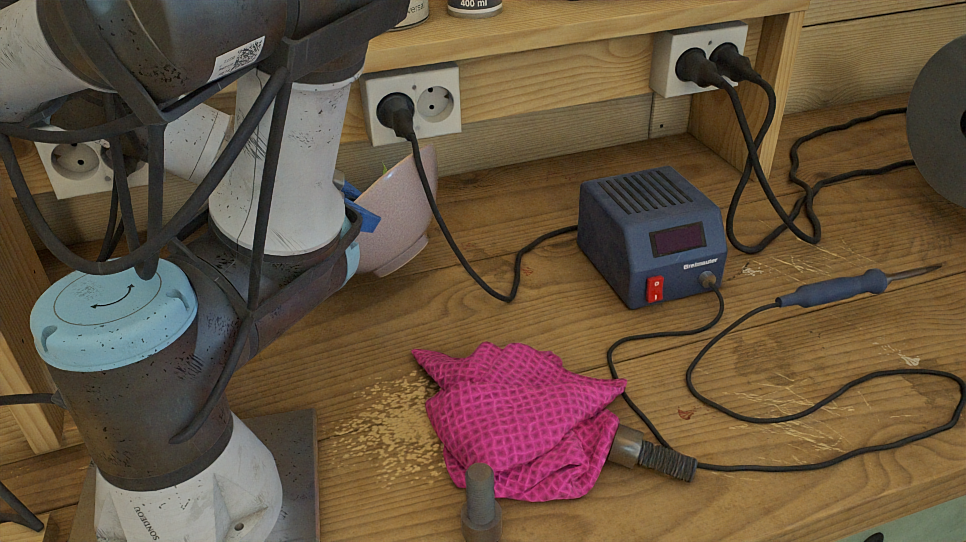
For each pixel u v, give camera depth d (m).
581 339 0.727
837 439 0.616
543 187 0.972
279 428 0.627
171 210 0.912
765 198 0.937
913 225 0.876
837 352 0.702
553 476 0.569
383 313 0.767
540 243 0.865
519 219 0.910
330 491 0.587
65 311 0.429
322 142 0.445
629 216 0.742
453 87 0.763
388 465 0.607
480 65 0.802
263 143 0.436
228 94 0.734
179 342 0.441
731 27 0.832
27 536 0.537
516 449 0.565
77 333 0.412
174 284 0.448
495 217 0.915
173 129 0.578
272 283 0.503
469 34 0.739
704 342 0.718
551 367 0.675
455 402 0.602
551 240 0.870
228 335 0.476
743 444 0.615
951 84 0.803
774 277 0.800
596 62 0.845
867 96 1.176
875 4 1.083
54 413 0.608
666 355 0.705
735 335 0.725
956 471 0.590
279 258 0.488
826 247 0.844
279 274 0.499
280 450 0.608
